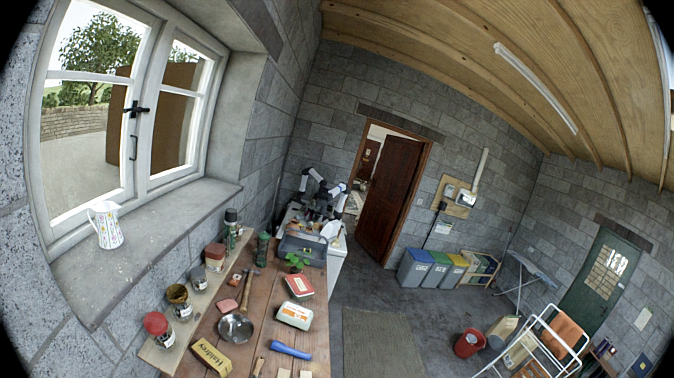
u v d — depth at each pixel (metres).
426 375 1.332
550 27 0.503
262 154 1.368
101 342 0.147
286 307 0.820
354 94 2.264
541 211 2.602
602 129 0.857
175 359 0.320
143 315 0.327
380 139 9.525
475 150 2.574
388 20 1.353
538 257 2.441
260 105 1.016
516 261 2.920
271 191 2.083
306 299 0.983
